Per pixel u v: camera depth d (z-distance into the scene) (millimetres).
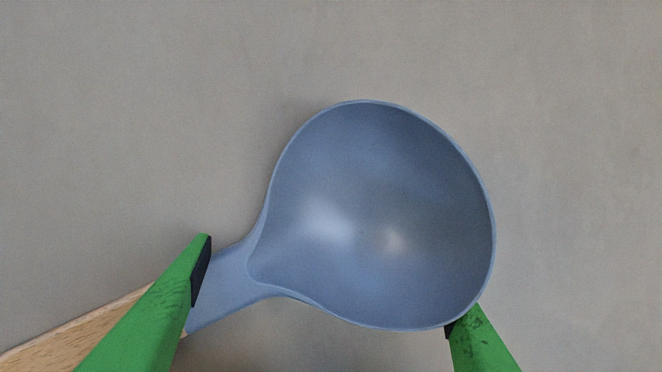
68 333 169
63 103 184
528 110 206
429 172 172
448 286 165
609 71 210
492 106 204
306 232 191
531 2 206
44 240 183
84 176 185
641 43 212
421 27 200
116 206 186
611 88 210
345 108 155
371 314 177
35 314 182
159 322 130
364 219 194
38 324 183
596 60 210
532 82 206
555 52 207
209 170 190
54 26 183
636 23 212
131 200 187
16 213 182
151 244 188
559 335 207
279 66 193
